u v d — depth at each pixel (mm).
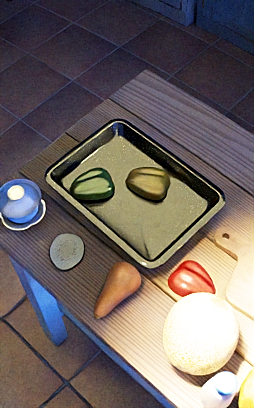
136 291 996
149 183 1083
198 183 1064
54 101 2455
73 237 1060
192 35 2613
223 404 821
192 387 888
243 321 936
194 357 808
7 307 1943
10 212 1048
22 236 1087
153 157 1135
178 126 1190
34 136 2354
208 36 2597
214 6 2449
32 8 2887
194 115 1202
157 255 1025
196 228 997
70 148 1191
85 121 1228
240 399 805
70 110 2412
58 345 1845
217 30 2560
